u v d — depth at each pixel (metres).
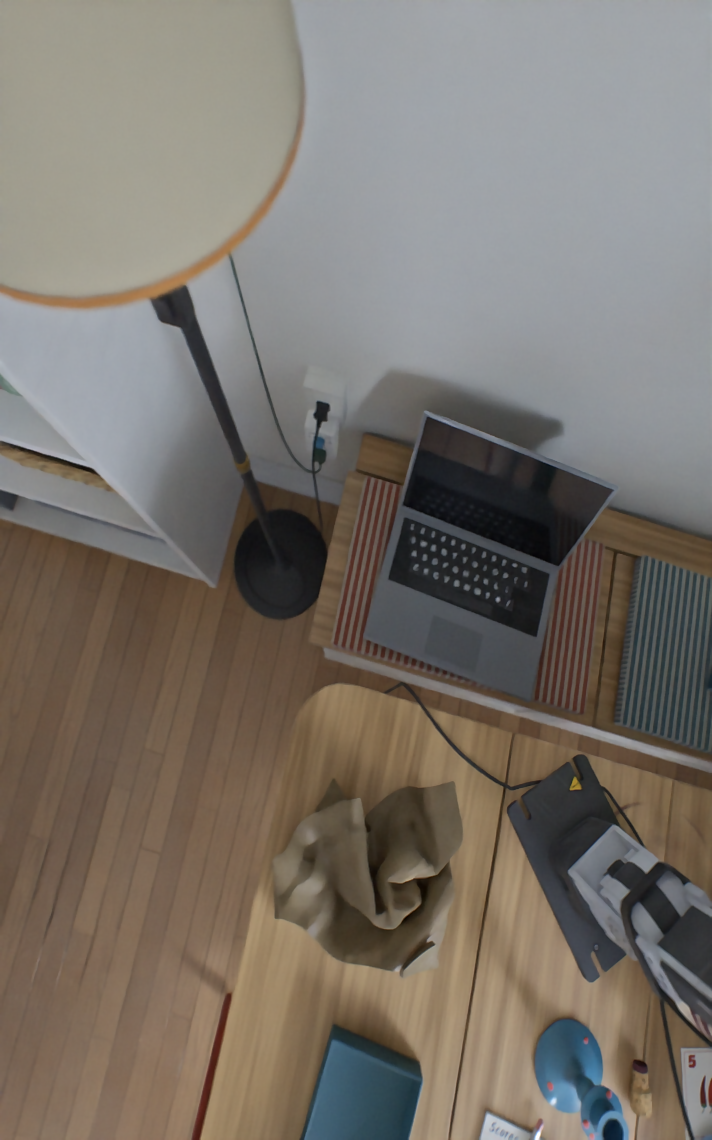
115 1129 1.284
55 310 0.618
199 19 0.256
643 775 0.760
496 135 0.536
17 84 0.235
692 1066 0.697
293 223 0.708
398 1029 0.687
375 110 0.547
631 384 0.806
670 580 1.093
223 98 0.290
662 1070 0.695
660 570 1.095
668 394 0.803
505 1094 0.680
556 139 0.524
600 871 0.651
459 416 1.014
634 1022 0.703
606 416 0.892
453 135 0.548
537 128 0.520
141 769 1.431
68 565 1.514
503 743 0.757
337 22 0.485
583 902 0.654
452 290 0.739
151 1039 1.322
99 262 0.318
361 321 0.848
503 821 0.739
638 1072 0.676
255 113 0.315
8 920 1.350
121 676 1.470
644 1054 0.699
